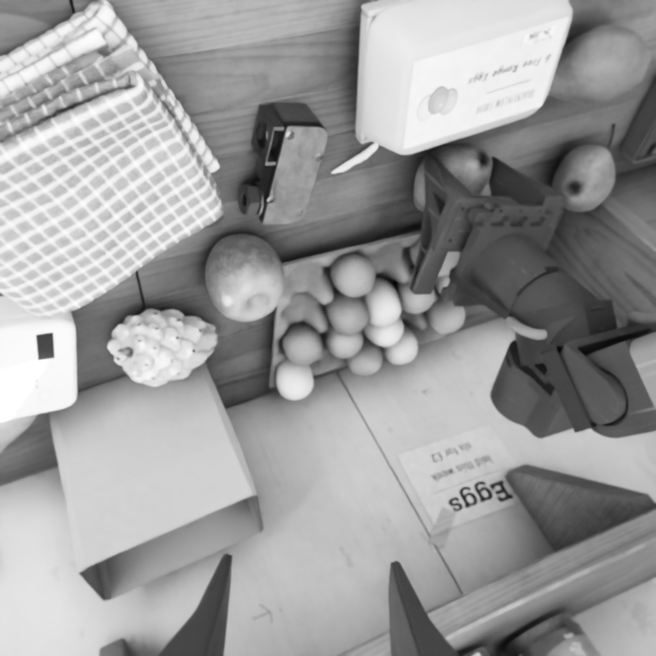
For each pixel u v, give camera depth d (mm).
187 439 635
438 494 755
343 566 697
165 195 466
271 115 510
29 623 652
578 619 679
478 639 536
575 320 474
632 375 422
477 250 544
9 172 395
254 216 599
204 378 680
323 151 532
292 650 645
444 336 865
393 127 498
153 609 663
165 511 591
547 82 525
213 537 666
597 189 683
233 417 807
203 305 658
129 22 435
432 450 791
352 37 510
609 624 678
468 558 711
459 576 698
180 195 471
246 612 664
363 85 505
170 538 665
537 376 517
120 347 597
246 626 656
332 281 668
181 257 599
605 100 594
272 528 720
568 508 673
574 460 794
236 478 610
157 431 642
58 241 449
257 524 673
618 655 661
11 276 455
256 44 481
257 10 464
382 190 645
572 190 684
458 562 707
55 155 400
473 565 706
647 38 648
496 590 502
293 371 747
